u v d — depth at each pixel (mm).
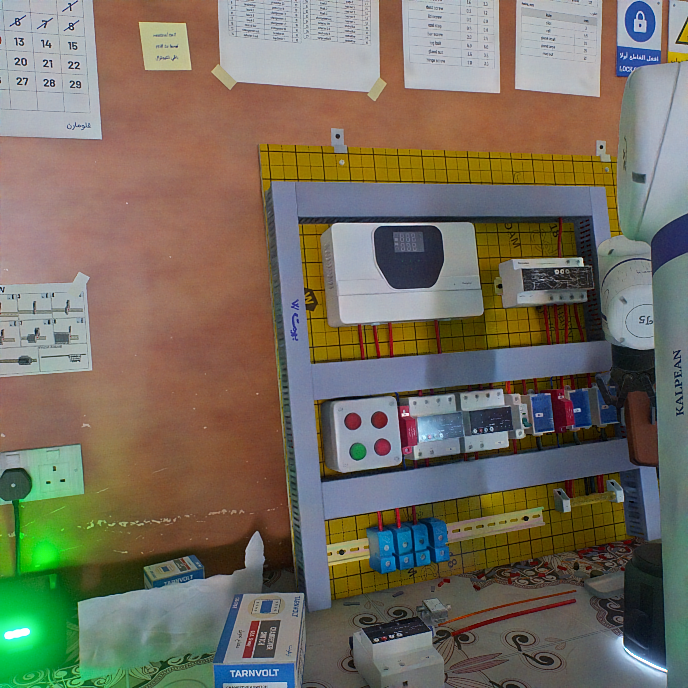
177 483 1190
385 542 1117
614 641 998
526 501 1280
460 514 1231
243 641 872
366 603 1128
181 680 932
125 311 1130
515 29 1328
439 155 1283
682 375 395
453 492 1163
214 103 1144
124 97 1094
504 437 1216
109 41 1078
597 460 1270
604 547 1308
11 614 931
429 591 1163
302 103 1196
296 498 1091
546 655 968
